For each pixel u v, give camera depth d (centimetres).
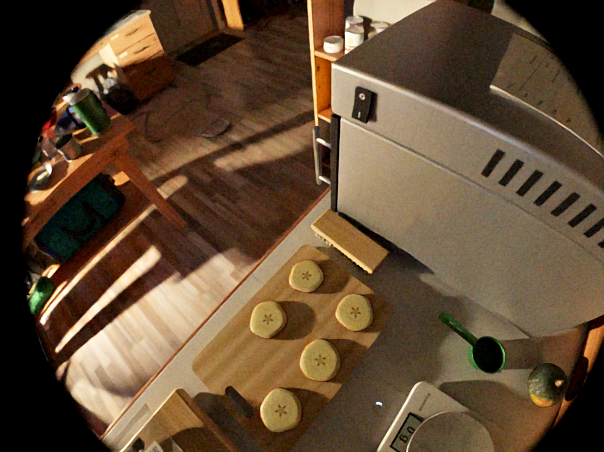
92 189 121.1
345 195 46.3
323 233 49.2
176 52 283.3
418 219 38.4
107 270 150.4
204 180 181.1
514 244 29.7
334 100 31.8
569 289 28.2
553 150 20.7
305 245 50.7
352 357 41.0
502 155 23.1
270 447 35.2
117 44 182.2
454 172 28.6
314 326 43.5
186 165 189.1
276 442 35.5
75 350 126.9
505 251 31.5
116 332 132.3
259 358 41.3
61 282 120.0
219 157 191.3
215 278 146.1
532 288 32.6
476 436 33.8
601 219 19.9
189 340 44.3
